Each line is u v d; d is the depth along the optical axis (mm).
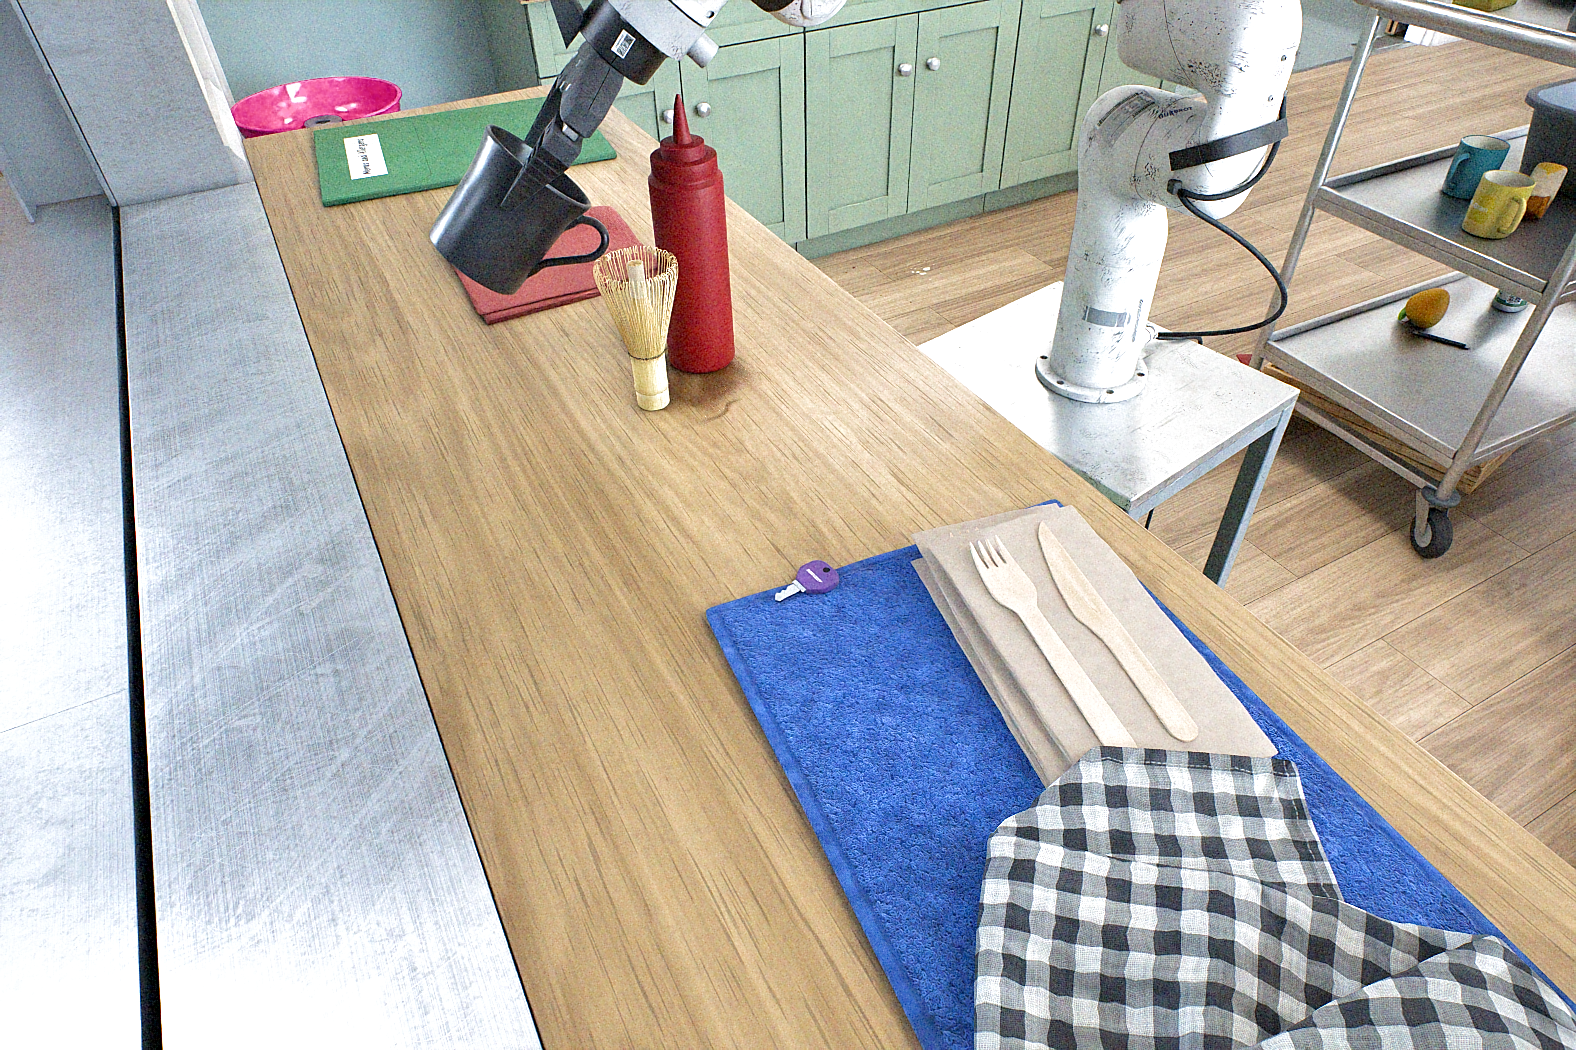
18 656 576
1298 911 426
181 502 680
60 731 534
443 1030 409
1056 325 1101
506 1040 406
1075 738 494
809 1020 411
